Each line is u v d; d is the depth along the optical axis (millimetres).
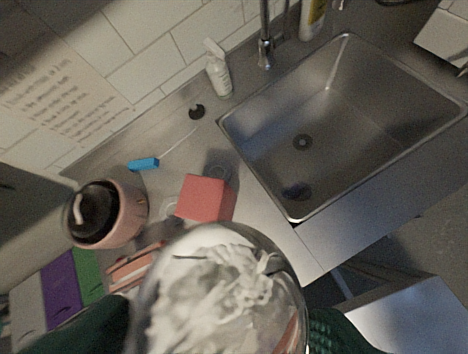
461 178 380
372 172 426
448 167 391
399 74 494
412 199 391
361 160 633
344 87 679
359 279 1084
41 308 907
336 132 682
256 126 713
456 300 311
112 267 389
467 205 1059
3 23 311
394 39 506
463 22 386
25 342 876
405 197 395
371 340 323
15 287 984
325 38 564
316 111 726
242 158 520
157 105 578
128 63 454
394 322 322
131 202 474
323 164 661
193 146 570
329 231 412
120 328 75
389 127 614
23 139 467
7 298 1024
